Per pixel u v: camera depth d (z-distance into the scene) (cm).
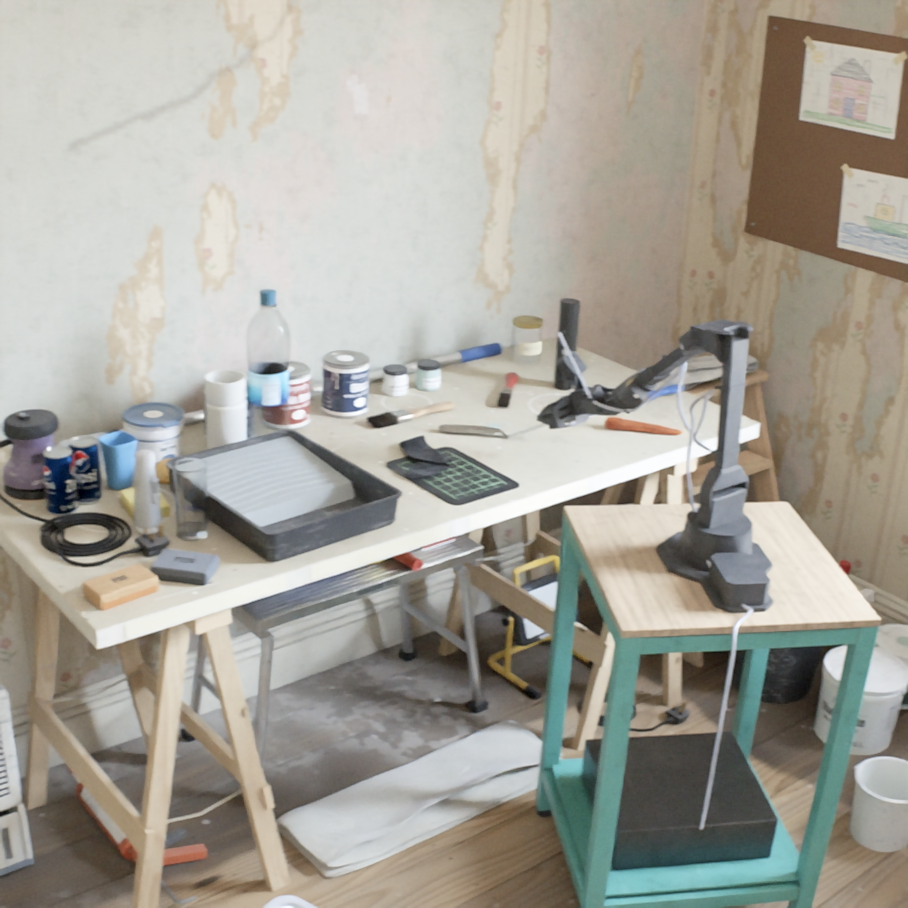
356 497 253.7
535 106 323.1
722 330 227.9
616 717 227.7
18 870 263.9
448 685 338.7
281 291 294.9
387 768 305.3
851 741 237.7
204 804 288.9
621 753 231.2
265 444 263.4
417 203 310.5
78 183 254.9
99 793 250.8
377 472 266.2
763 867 255.5
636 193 356.6
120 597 212.8
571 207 342.9
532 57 317.0
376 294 312.3
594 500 390.1
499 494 259.5
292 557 231.6
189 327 282.9
